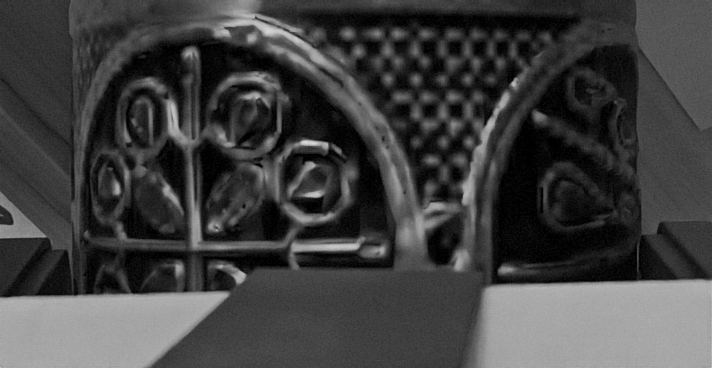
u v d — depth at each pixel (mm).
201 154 142
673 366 79
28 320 90
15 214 363
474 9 140
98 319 90
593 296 92
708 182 336
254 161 140
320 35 139
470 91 140
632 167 158
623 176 154
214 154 141
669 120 328
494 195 141
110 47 149
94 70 152
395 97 139
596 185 149
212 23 141
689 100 322
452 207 140
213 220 142
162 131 144
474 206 140
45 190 371
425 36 139
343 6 138
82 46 155
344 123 139
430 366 70
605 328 86
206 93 142
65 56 353
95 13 151
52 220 372
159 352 83
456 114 140
